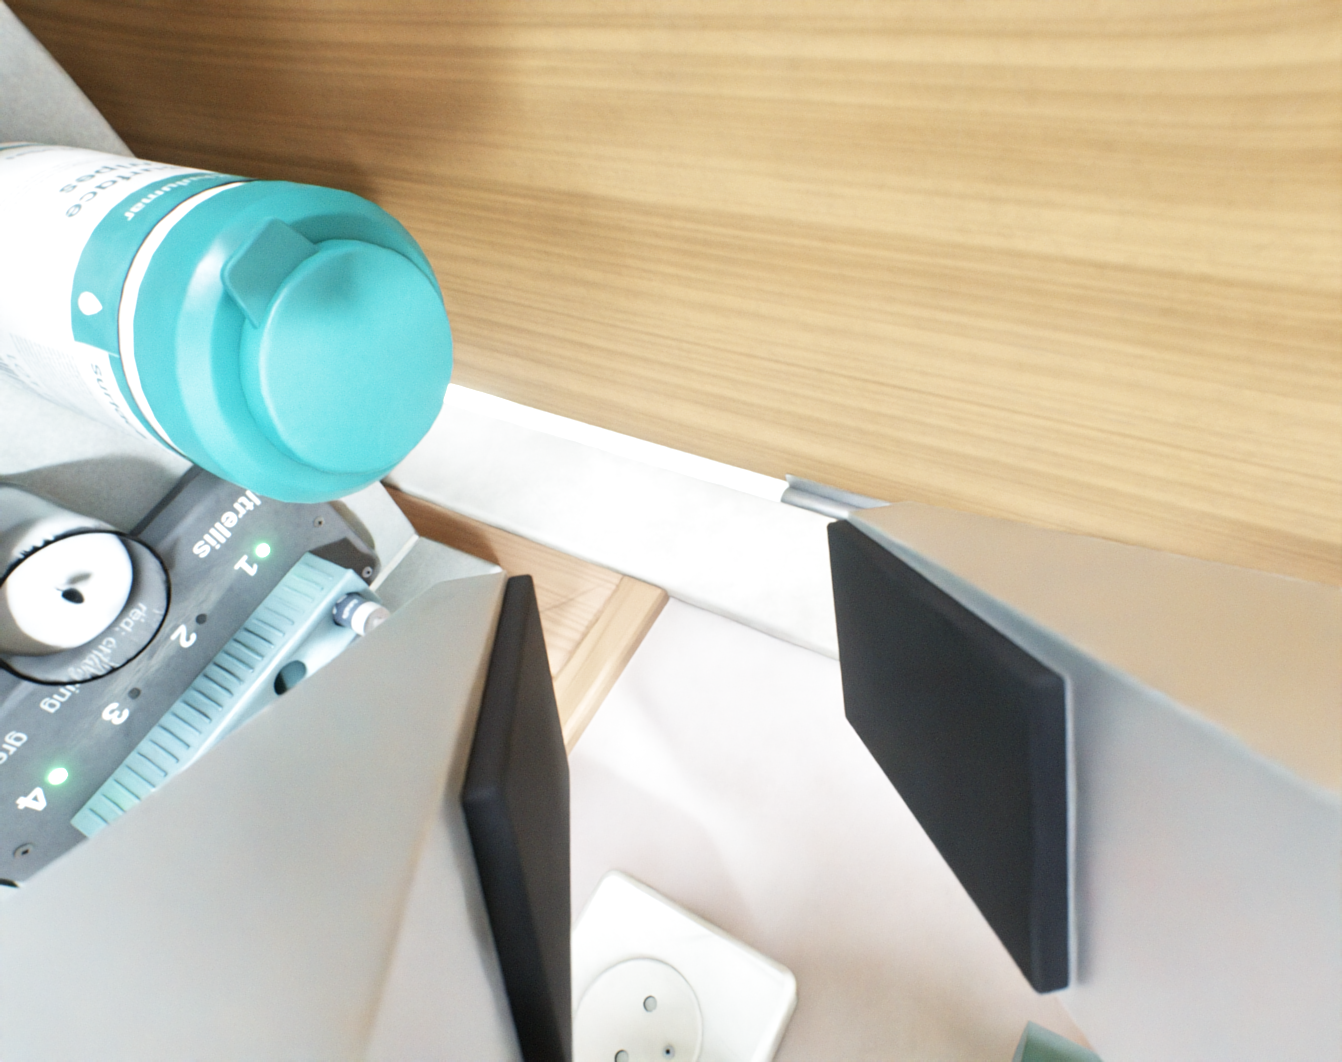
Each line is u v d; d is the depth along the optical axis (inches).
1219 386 10.74
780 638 16.17
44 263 8.85
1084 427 12.49
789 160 11.13
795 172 11.25
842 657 2.83
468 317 18.98
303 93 15.13
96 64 17.94
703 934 12.16
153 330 7.92
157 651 13.03
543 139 13.09
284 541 14.41
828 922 13.10
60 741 12.19
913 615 2.09
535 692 2.19
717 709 15.67
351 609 14.09
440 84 13.20
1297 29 7.49
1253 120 8.12
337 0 12.80
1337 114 7.84
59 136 11.04
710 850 14.14
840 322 13.17
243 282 7.67
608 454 19.57
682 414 17.83
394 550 17.98
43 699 11.82
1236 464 11.64
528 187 14.22
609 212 13.72
